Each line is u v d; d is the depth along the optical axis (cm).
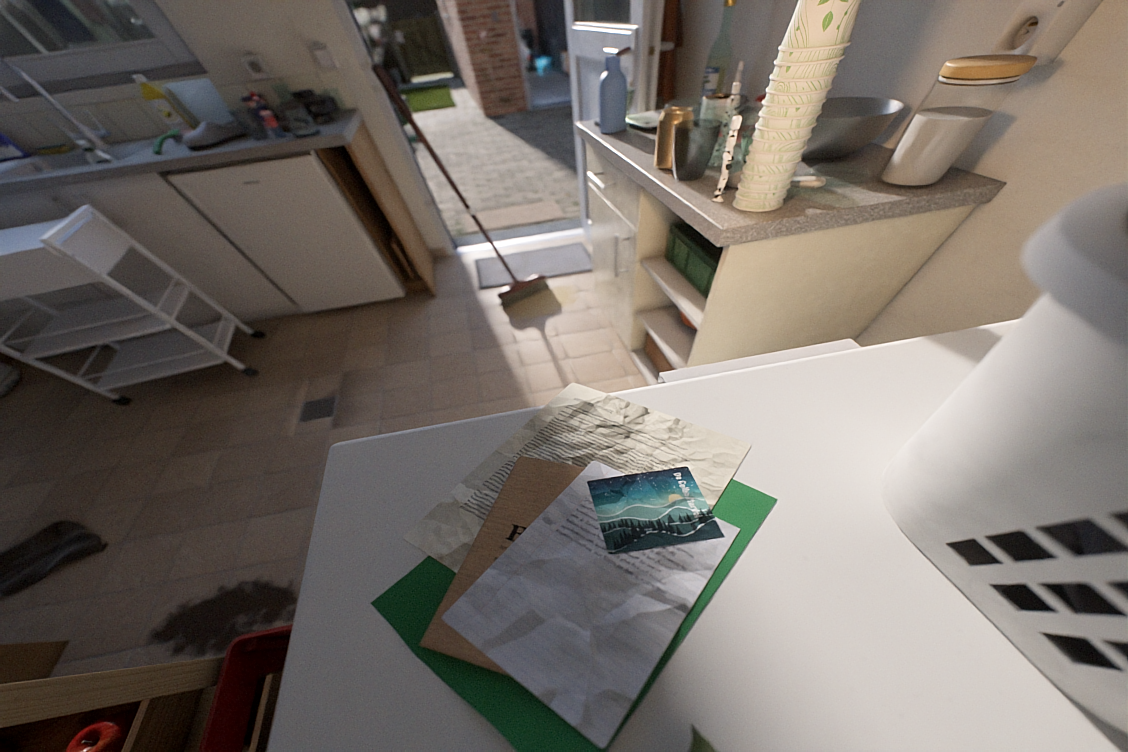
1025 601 26.6
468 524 34.9
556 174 337.6
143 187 143.8
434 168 384.0
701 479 35.9
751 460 36.9
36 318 182.2
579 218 268.0
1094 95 51.8
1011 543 29.5
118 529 128.5
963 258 72.3
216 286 184.5
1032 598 26.6
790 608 28.2
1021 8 52.1
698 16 121.3
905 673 25.1
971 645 25.8
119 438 158.5
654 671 26.3
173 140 152.7
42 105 153.8
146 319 149.7
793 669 25.8
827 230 65.5
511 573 31.3
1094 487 16.8
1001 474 20.6
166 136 146.5
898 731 23.3
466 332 187.4
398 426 148.9
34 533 130.4
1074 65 52.7
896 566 29.5
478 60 480.6
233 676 56.1
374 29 788.9
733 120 57.9
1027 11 51.7
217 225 159.1
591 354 167.9
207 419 161.5
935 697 24.2
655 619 28.2
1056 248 14.6
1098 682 21.0
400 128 184.3
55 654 102.0
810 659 26.0
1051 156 57.4
